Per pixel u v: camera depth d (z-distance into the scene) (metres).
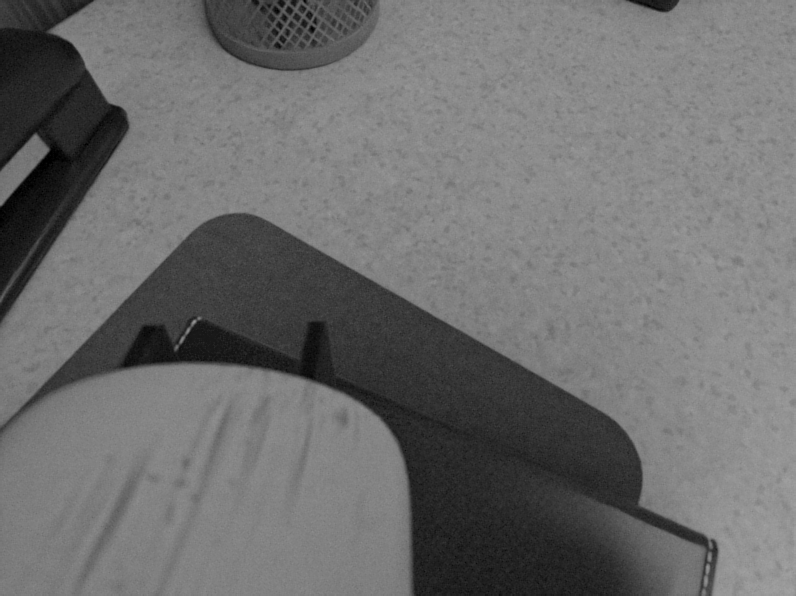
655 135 0.233
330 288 0.193
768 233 0.211
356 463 0.082
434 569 0.145
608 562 0.147
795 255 0.207
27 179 0.207
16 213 0.200
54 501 0.067
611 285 0.200
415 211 0.213
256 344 0.173
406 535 0.084
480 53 0.254
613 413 0.178
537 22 0.264
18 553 0.062
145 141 0.227
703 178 0.223
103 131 0.219
